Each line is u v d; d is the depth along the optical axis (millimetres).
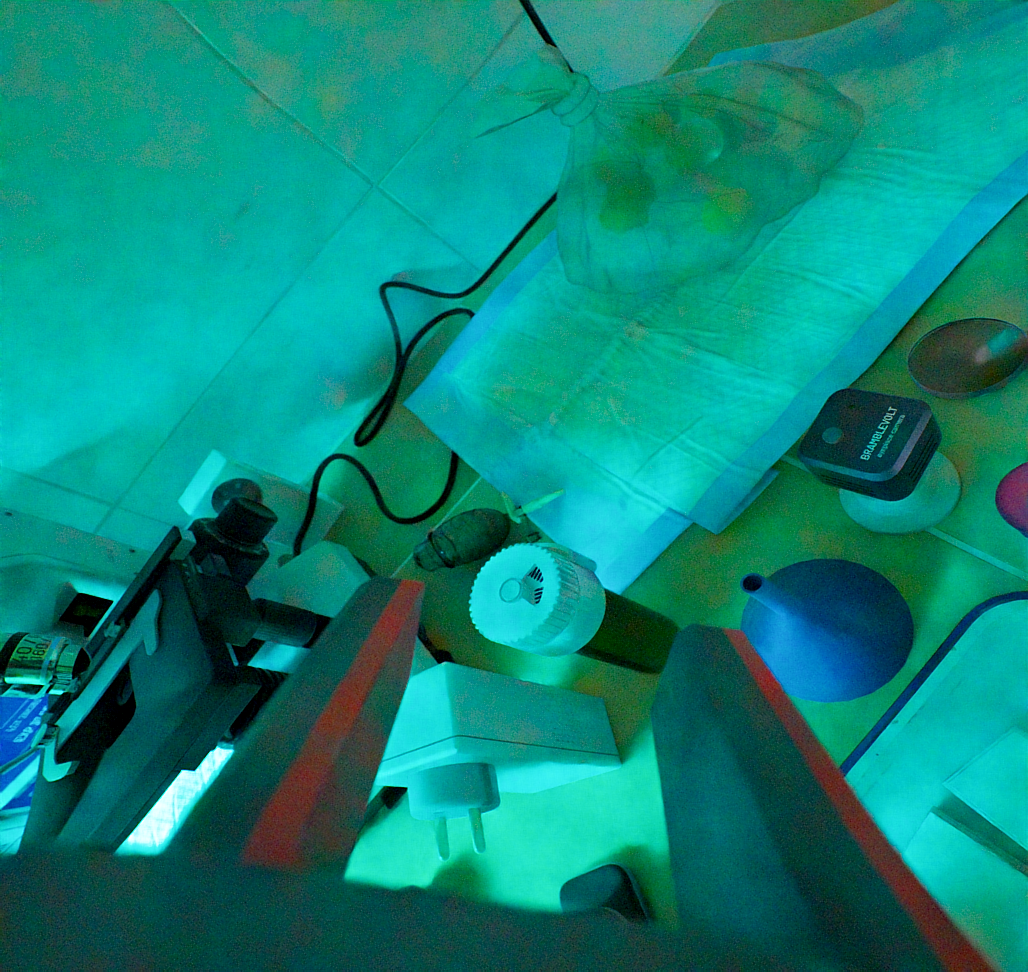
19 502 548
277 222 531
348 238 566
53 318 489
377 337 628
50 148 441
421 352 644
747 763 62
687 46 605
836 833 52
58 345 501
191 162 478
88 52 431
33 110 432
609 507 400
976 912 218
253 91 473
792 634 265
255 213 519
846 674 265
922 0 427
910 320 334
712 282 430
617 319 463
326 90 494
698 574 344
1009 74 364
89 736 317
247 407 604
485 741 255
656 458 382
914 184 362
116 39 433
